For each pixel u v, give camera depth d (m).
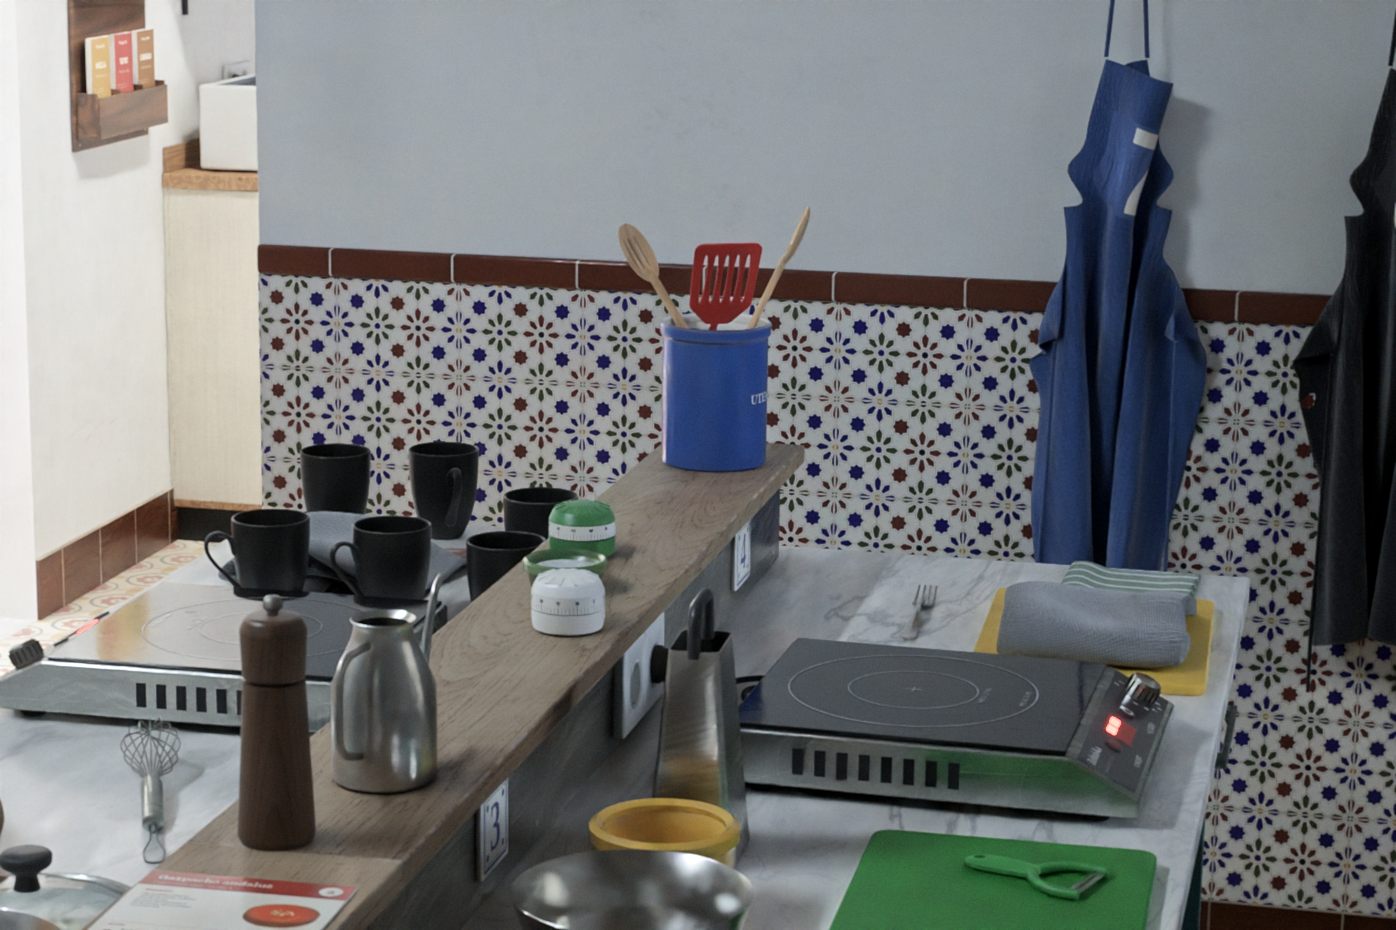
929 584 3.423
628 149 4.567
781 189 4.526
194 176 7.080
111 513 6.942
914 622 3.235
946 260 4.492
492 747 2.368
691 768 2.475
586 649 2.647
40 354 6.521
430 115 4.626
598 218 4.600
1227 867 4.581
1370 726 4.487
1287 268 4.381
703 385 3.337
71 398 6.691
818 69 4.476
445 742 2.379
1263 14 4.314
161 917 1.993
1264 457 4.439
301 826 2.131
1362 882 4.539
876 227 4.505
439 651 2.635
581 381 4.653
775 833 2.584
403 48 4.613
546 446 4.688
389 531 3.254
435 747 2.277
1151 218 4.356
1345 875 4.542
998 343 4.493
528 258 4.625
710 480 3.319
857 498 4.592
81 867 2.478
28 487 6.524
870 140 4.480
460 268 4.650
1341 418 4.319
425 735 2.259
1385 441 4.328
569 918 2.270
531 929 2.164
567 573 2.700
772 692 2.766
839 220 4.516
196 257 7.132
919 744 2.634
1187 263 4.412
